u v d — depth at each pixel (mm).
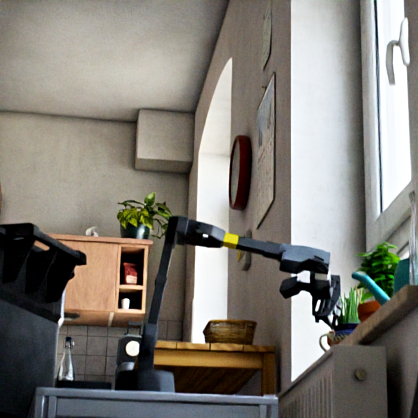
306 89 3278
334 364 1969
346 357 1979
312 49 3330
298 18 3356
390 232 2913
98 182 5914
